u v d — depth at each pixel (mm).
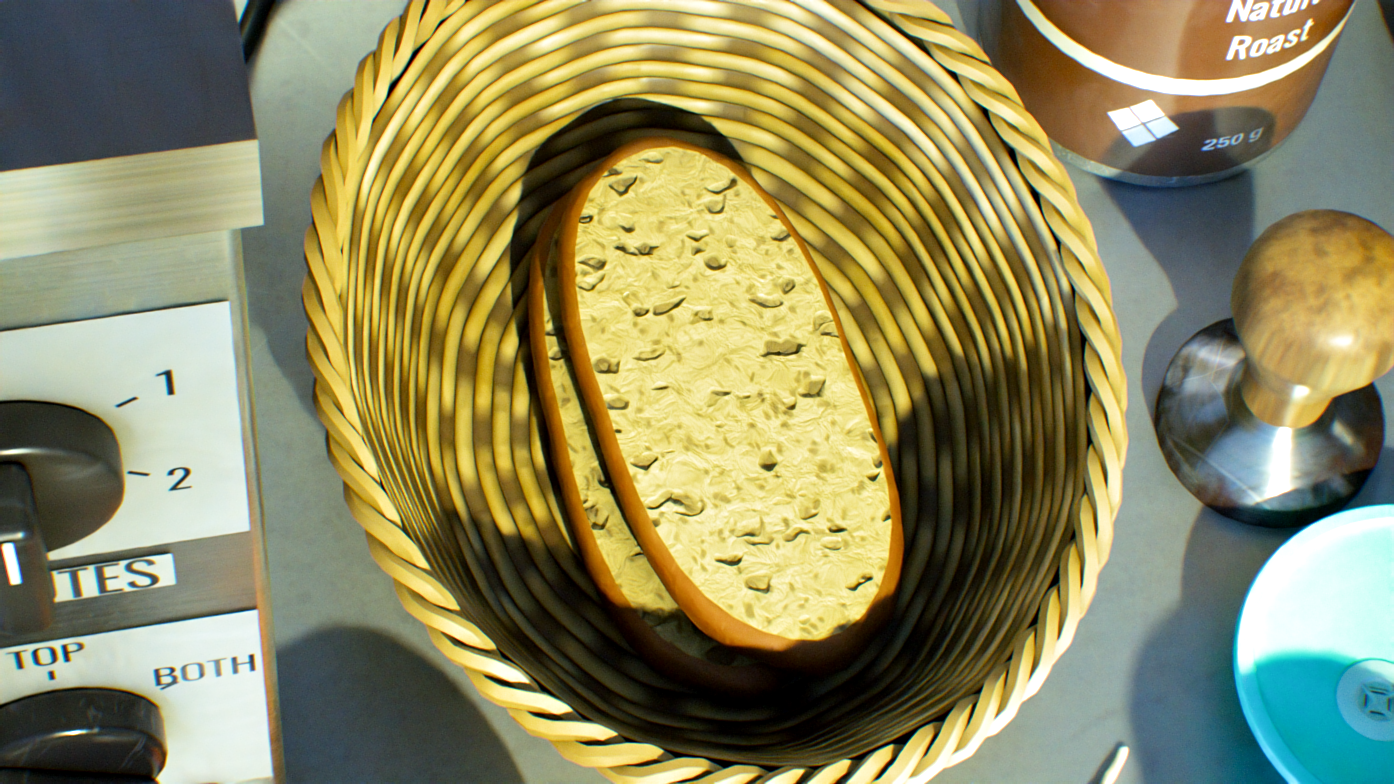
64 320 505
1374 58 893
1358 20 899
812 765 712
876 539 769
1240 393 813
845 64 826
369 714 772
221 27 475
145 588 588
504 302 826
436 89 807
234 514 570
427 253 813
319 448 807
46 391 521
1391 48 896
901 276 834
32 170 461
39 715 612
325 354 750
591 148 846
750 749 762
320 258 760
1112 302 847
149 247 492
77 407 527
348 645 781
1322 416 812
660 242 805
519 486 800
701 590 758
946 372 821
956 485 806
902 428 817
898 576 766
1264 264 766
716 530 766
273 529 795
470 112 819
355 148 777
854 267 839
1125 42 814
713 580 759
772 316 797
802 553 765
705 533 765
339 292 762
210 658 617
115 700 618
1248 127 846
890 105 823
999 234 803
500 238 834
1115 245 856
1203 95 826
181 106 468
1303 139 878
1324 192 870
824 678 780
